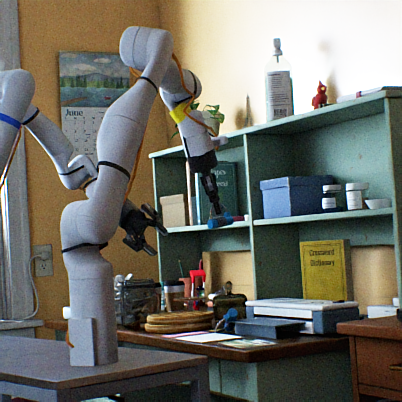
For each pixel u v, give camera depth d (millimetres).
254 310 2228
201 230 3089
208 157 2302
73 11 3371
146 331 2357
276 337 2005
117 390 1692
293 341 1935
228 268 3131
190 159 2310
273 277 2623
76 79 3332
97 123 3370
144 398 2481
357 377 1858
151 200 3468
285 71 2605
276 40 2607
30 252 3207
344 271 2374
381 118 2330
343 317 2004
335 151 2507
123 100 1899
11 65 3228
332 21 2562
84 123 3345
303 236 2658
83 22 3387
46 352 2071
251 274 2997
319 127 2570
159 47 1943
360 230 2421
